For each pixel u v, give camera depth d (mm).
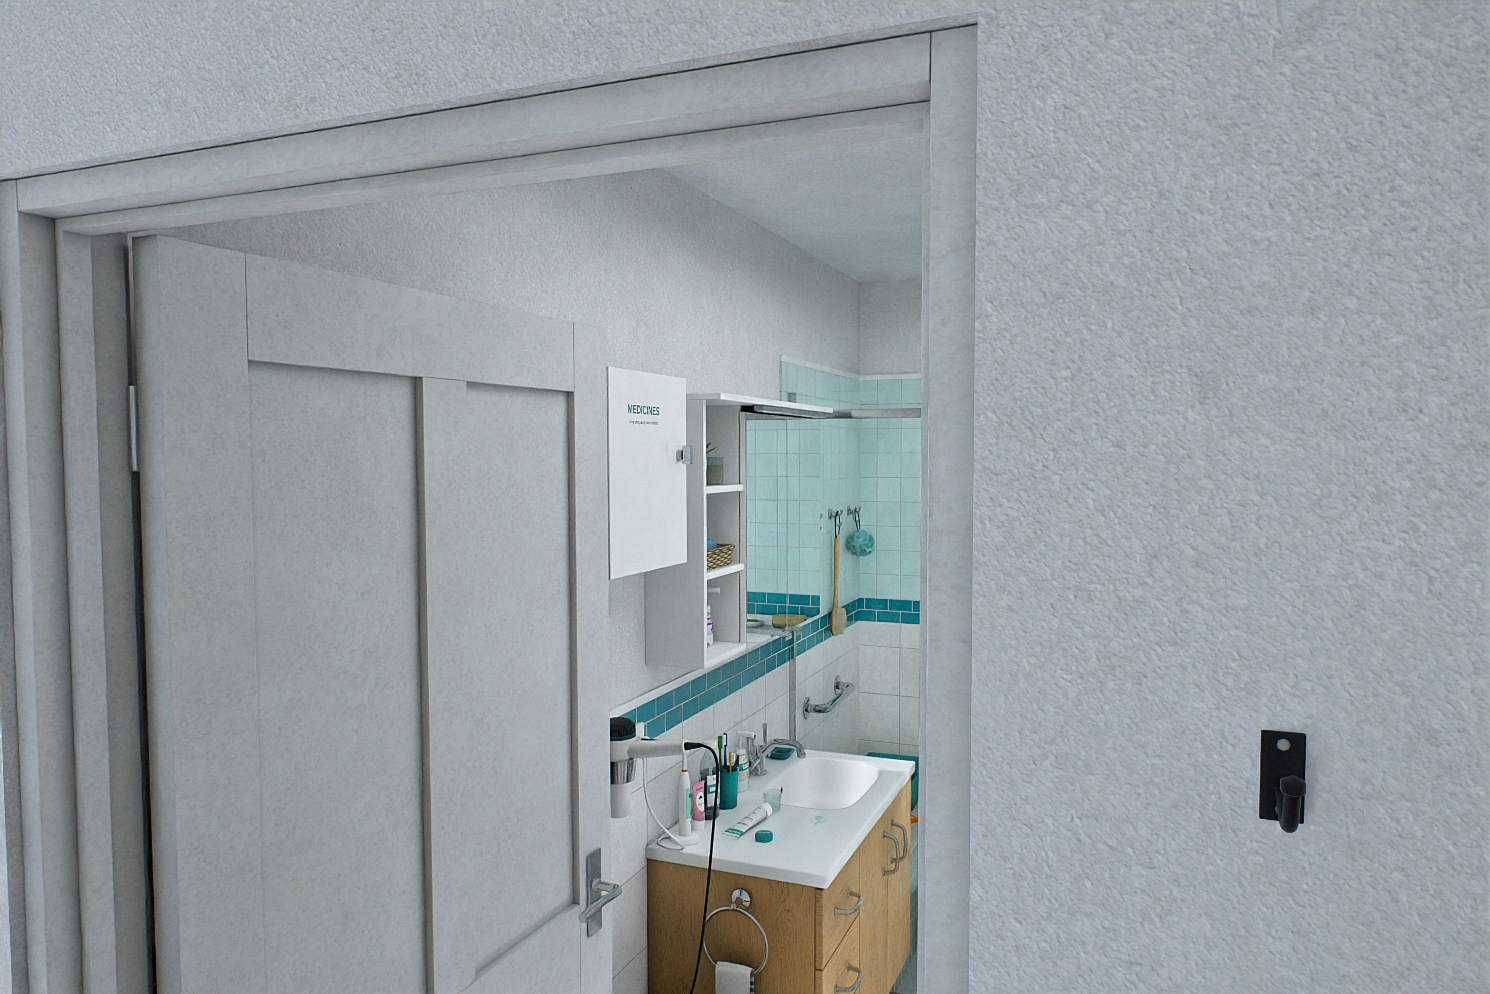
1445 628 519
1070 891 597
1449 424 514
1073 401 583
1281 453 543
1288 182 536
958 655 629
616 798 2120
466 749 1485
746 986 2272
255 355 1139
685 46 664
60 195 921
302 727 1226
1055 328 584
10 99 919
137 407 1053
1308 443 538
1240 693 557
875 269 3810
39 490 967
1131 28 561
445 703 1441
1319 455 537
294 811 1217
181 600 1061
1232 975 565
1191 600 564
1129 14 561
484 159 782
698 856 2363
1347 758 539
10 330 956
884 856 2783
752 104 663
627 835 2332
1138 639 575
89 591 1002
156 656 1059
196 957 1084
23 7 907
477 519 1518
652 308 2420
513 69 715
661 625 2394
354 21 766
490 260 1828
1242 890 561
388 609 1353
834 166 2442
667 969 2414
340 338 1251
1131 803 581
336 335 1245
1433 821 525
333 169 809
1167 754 573
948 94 615
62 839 994
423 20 742
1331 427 534
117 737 1045
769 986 2315
